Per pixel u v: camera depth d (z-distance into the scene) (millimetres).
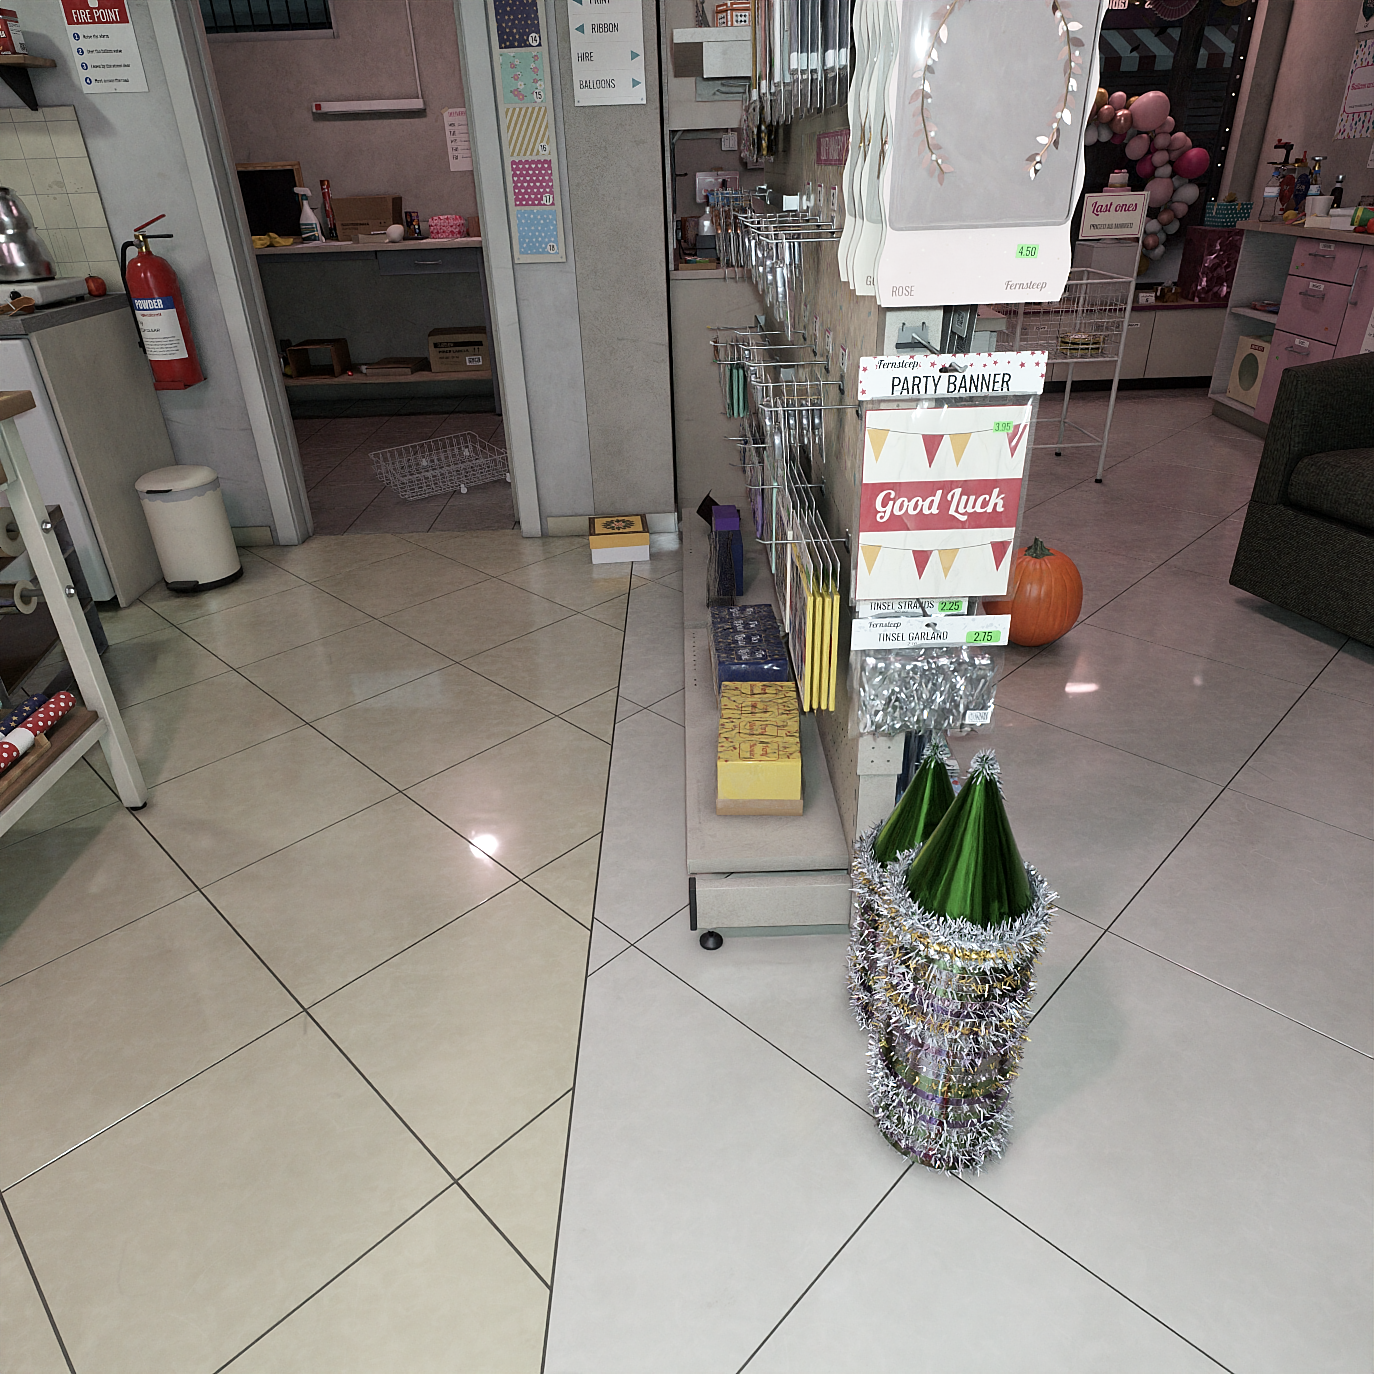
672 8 2967
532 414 3432
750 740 1789
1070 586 2568
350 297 5668
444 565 3410
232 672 2727
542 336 3307
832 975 1650
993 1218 1266
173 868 1962
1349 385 2619
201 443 3472
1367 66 4494
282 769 2275
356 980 1674
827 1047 1517
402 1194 1322
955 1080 1237
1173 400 5244
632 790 2154
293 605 3137
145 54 2912
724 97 2755
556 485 3556
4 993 1673
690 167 5361
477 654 2783
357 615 3050
